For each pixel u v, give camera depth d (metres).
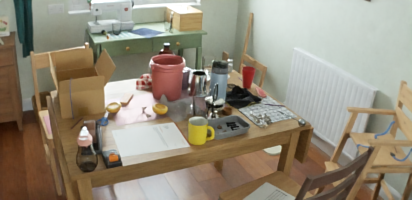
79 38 3.148
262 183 1.748
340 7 2.493
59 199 2.160
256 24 3.517
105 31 2.922
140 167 1.381
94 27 2.930
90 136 1.264
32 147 2.648
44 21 2.921
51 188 2.246
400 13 2.013
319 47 2.784
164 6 3.355
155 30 3.115
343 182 1.340
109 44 2.828
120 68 3.472
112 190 2.306
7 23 2.635
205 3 3.572
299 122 1.692
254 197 1.648
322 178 1.179
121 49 2.895
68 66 1.830
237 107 1.838
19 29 2.741
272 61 3.386
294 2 2.953
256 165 2.677
